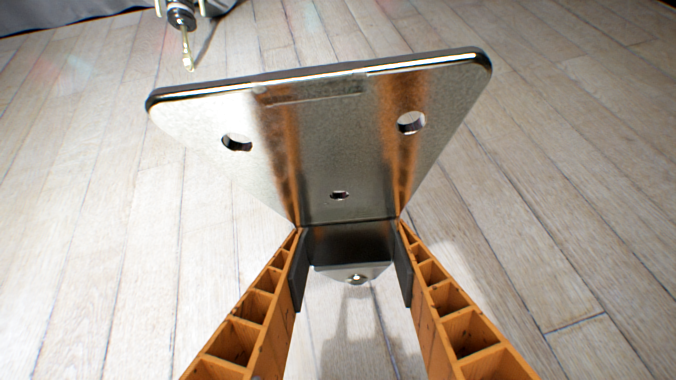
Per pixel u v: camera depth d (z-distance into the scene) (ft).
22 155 1.083
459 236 0.779
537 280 0.701
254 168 0.192
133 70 1.356
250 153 0.175
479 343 0.192
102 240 0.852
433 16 1.435
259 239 0.817
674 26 1.243
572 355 0.611
